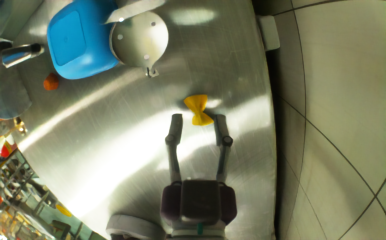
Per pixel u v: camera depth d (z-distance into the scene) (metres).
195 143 0.226
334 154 0.188
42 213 2.794
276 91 0.396
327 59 0.157
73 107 0.203
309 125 0.259
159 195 0.286
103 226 0.401
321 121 0.214
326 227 0.207
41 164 0.279
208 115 0.205
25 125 0.224
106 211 0.341
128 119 0.210
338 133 0.172
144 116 0.207
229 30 0.156
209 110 0.202
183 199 0.084
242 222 0.337
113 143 0.231
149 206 0.309
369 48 0.081
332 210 0.192
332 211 0.192
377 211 0.082
